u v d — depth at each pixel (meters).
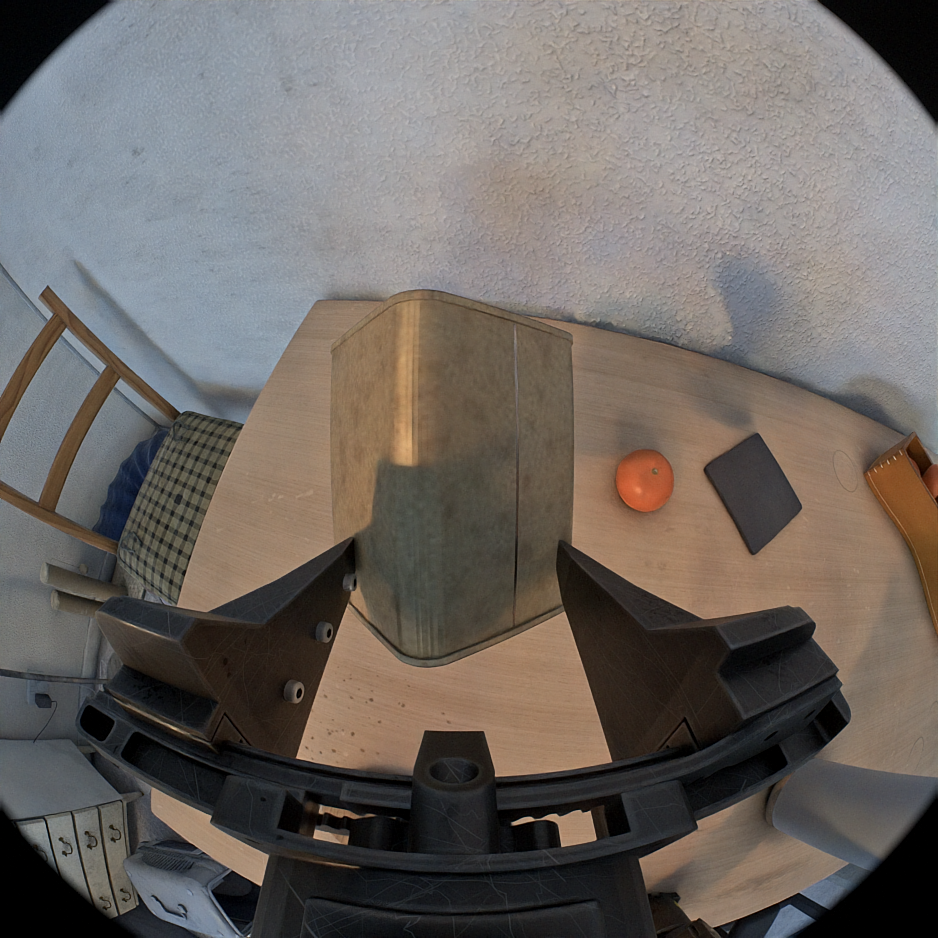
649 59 0.128
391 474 0.094
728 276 0.283
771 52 0.070
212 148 0.235
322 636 0.088
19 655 0.439
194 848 0.472
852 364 0.288
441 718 0.226
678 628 0.057
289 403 0.355
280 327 0.528
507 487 0.107
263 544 0.290
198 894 0.268
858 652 0.194
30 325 0.501
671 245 0.280
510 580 0.110
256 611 0.070
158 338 0.605
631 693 0.069
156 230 0.337
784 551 0.258
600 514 0.290
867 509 0.262
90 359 0.762
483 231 0.327
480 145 0.240
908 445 0.232
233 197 0.302
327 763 0.207
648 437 0.319
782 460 0.300
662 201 0.242
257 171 0.272
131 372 0.561
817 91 0.074
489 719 0.224
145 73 0.115
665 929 0.072
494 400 0.103
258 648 0.063
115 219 0.302
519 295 0.396
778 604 0.238
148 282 0.440
